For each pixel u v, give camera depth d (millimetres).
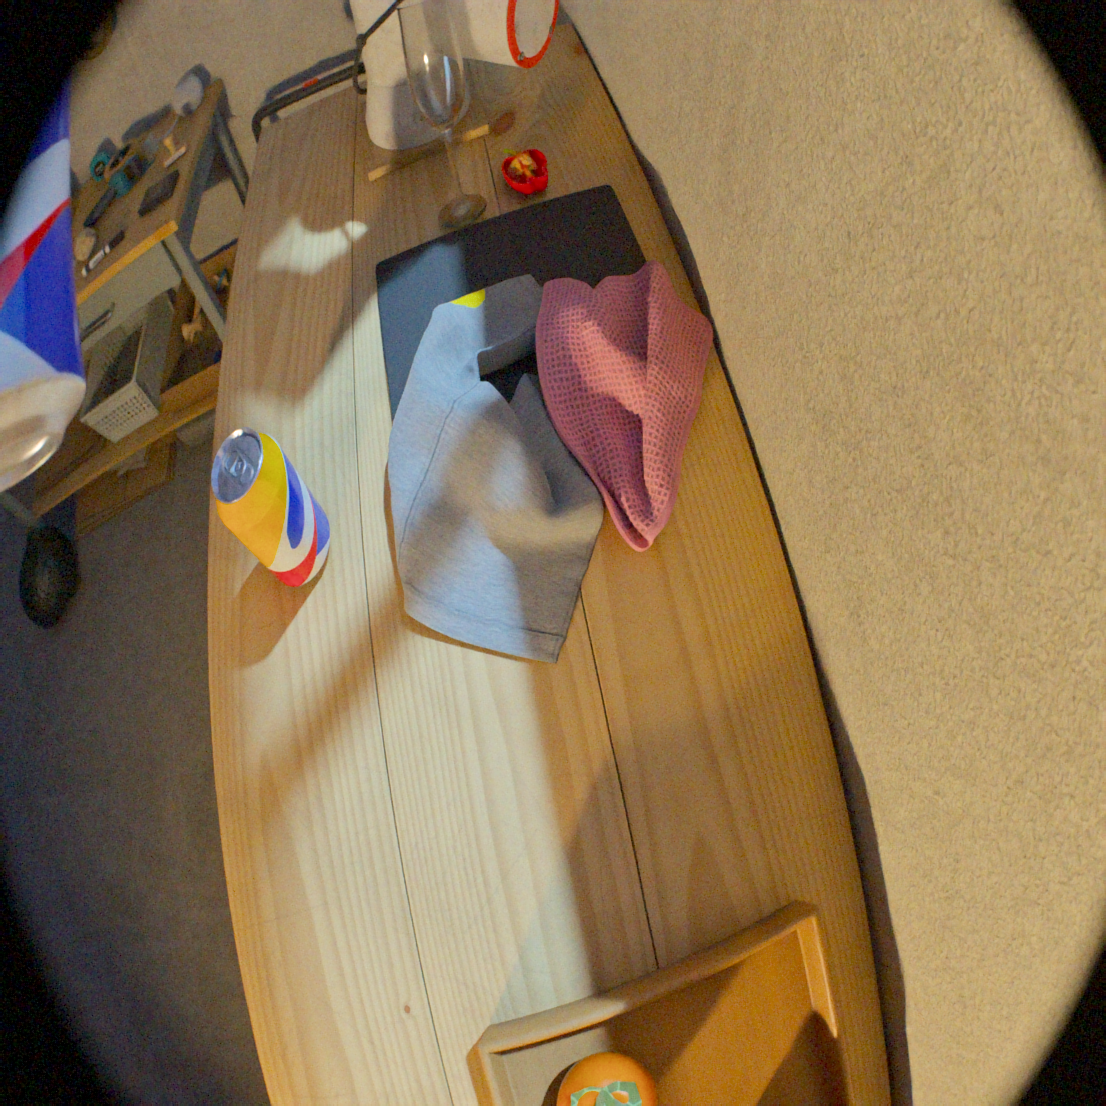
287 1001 365
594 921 388
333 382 536
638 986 349
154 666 1298
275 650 456
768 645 445
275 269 596
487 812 415
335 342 552
